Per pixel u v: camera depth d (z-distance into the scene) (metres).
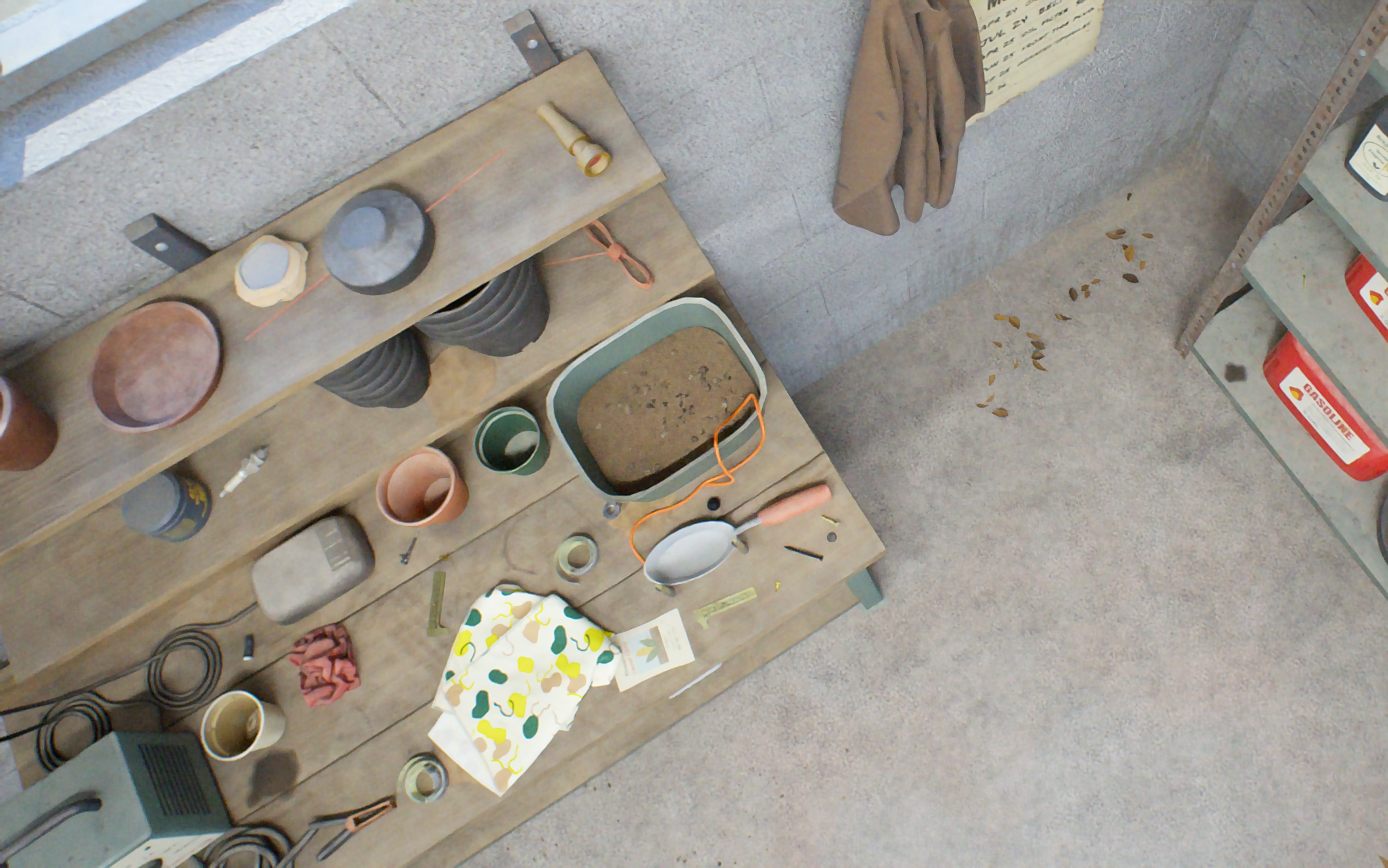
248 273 1.101
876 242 2.225
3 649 1.533
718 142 1.590
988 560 2.514
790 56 1.521
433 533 1.695
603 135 1.185
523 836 2.294
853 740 2.363
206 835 1.467
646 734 2.193
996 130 2.125
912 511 2.564
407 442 1.326
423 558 1.679
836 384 2.693
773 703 2.398
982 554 2.520
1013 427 2.640
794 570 1.663
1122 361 2.701
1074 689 2.396
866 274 2.330
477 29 1.141
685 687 1.699
